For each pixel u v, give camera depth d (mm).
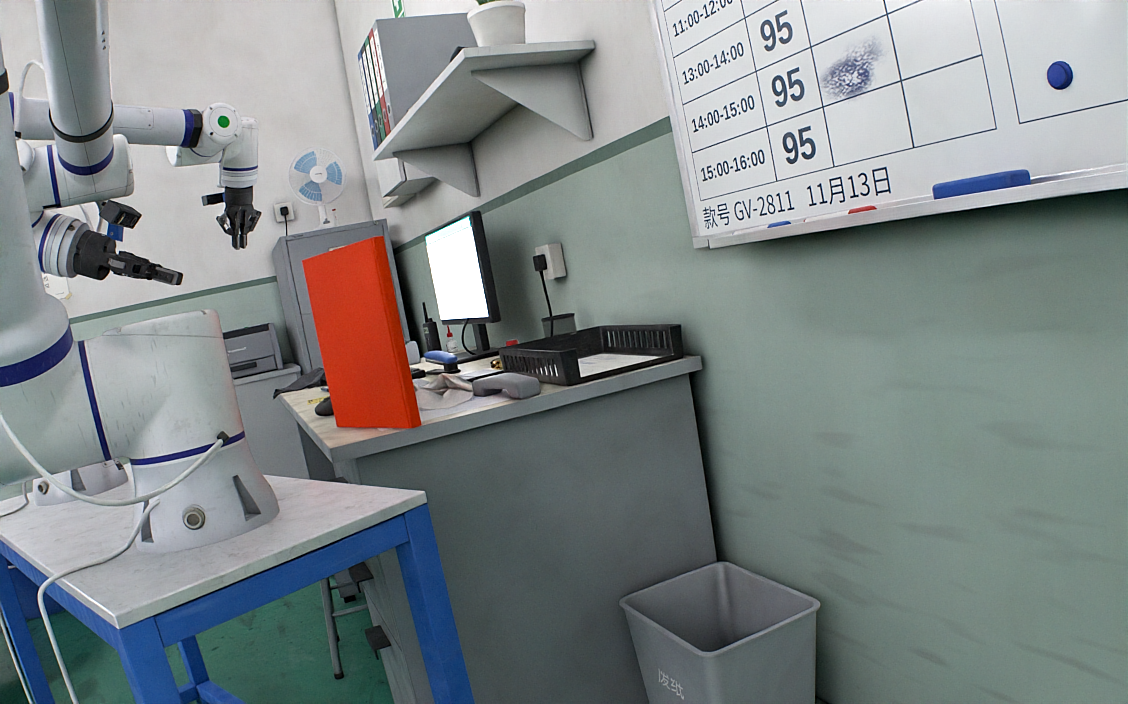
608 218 1727
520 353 1590
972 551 982
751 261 1304
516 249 2266
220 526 934
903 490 1086
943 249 934
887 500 1121
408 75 2109
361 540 941
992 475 931
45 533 1138
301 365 3514
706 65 1260
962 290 921
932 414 1009
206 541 925
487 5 1557
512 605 1387
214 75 3657
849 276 1101
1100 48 661
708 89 1272
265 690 2026
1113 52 649
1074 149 719
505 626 1384
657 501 1491
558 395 1382
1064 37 694
